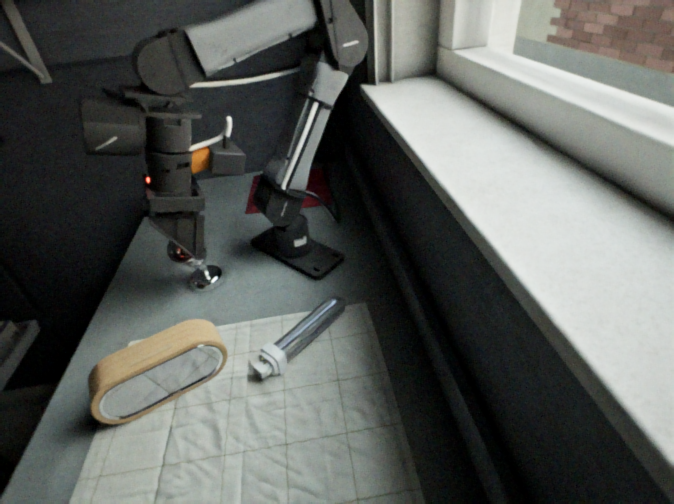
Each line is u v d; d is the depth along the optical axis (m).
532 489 0.326
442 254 0.460
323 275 0.658
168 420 0.470
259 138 1.040
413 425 0.438
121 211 1.107
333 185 0.933
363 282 0.641
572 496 0.269
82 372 0.543
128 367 0.443
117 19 0.847
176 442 0.447
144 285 0.688
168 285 0.682
